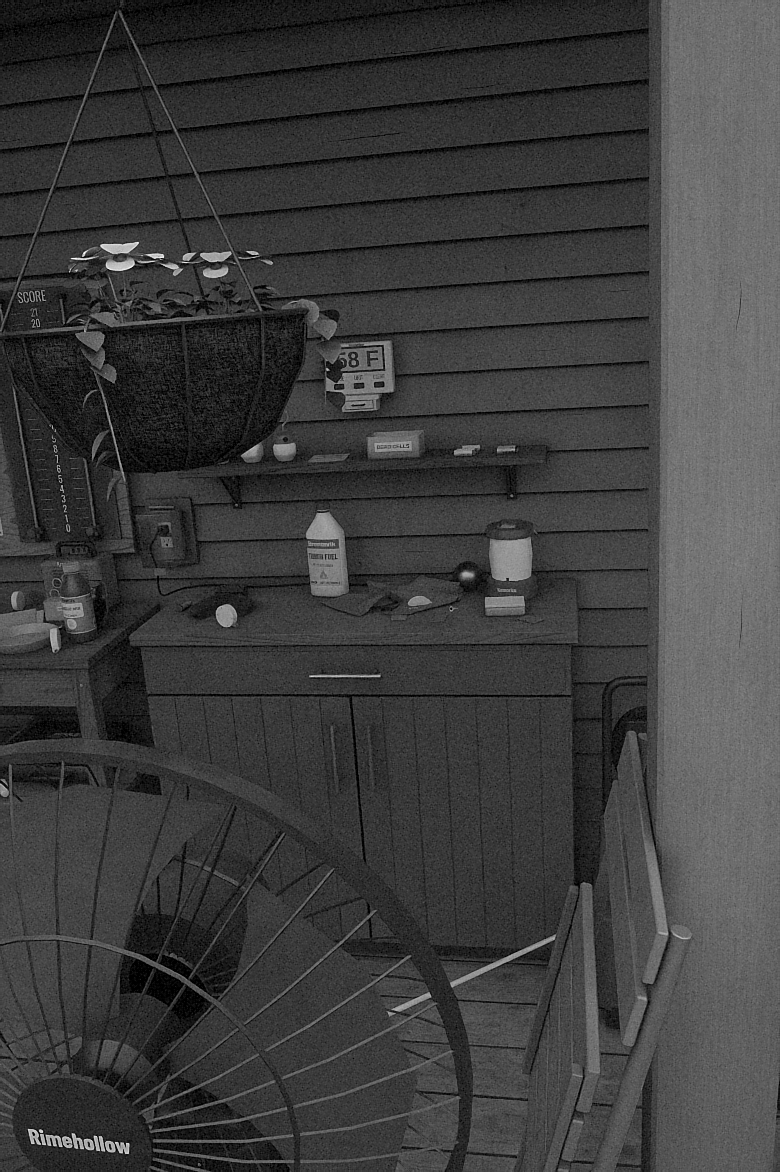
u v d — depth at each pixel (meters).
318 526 2.435
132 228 2.452
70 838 0.616
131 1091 0.571
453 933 2.392
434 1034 2.233
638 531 2.455
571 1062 1.114
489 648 2.167
